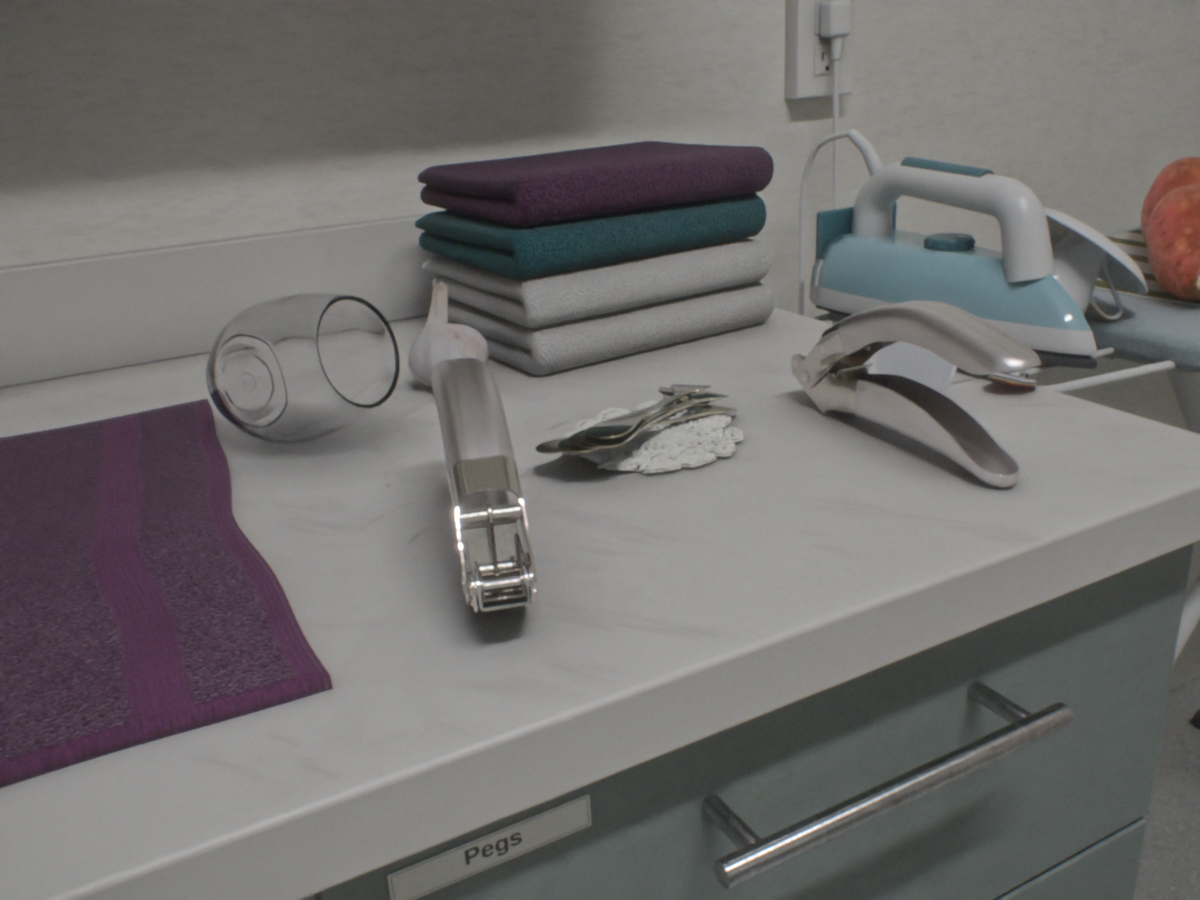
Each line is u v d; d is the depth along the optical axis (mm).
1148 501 514
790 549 486
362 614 451
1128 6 1297
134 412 736
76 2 776
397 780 350
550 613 443
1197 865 1468
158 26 806
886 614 443
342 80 882
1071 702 573
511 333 769
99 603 465
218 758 363
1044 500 521
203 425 682
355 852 350
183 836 327
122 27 795
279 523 545
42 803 346
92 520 551
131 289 834
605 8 974
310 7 853
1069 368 1452
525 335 755
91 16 783
